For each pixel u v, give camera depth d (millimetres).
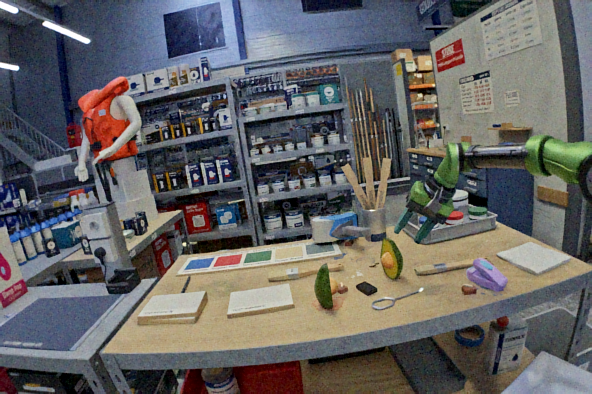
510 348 740
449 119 3706
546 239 2240
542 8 1775
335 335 570
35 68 6858
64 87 6863
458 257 791
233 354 571
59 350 607
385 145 5333
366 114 5392
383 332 566
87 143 1904
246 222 2857
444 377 816
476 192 2499
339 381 901
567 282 558
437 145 3736
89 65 6924
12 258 927
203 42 6880
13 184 3347
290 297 723
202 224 2702
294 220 2665
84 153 1838
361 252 951
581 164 288
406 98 5000
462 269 722
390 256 734
